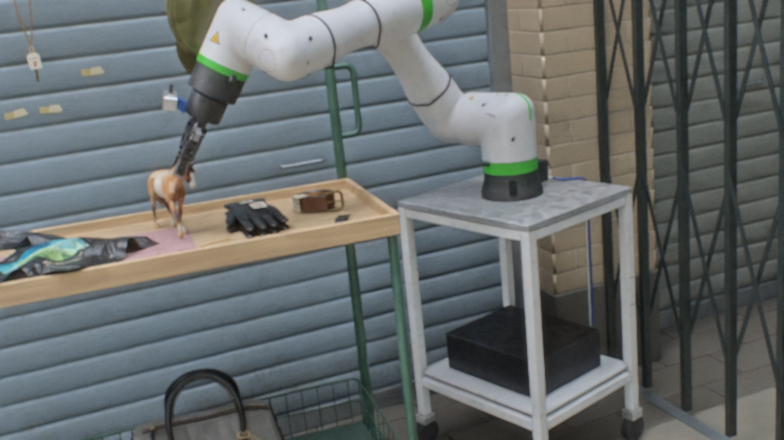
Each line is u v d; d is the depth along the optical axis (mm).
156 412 2502
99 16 2237
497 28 2634
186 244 1815
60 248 1811
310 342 2637
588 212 2168
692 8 2911
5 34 2169
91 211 2333
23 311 2314
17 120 2214
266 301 2558
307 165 2522
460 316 2816
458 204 2267
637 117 2448
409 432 1953
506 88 2686
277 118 2464
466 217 2176
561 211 2115
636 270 2790
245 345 2565
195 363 2519
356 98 2135
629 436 2416
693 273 3138
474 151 2713
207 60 1752
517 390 2290
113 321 2408
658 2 2853
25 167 2244
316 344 2645
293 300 2589
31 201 2265
